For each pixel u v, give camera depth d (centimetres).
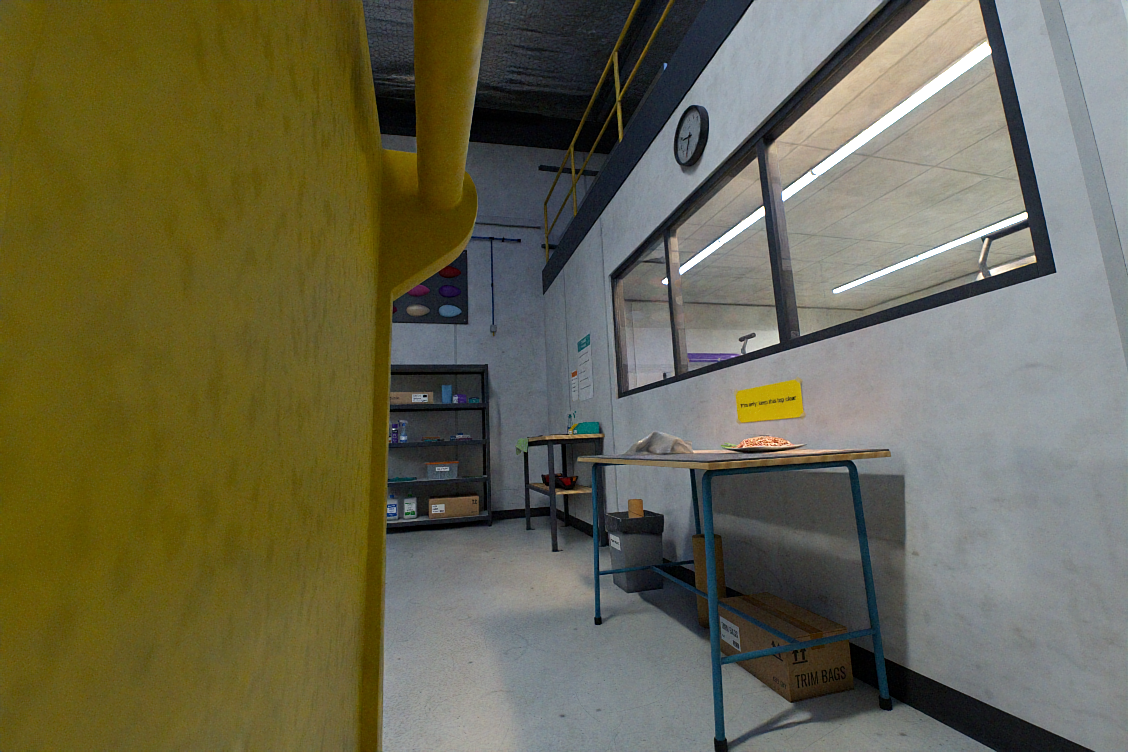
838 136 308.3
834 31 167.4
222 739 18.5
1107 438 98.8
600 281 406.8
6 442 8.7
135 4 12.2
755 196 382.5
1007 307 117.1
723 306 685.0
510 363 591.5
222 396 18.4
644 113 319.1
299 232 28.9
